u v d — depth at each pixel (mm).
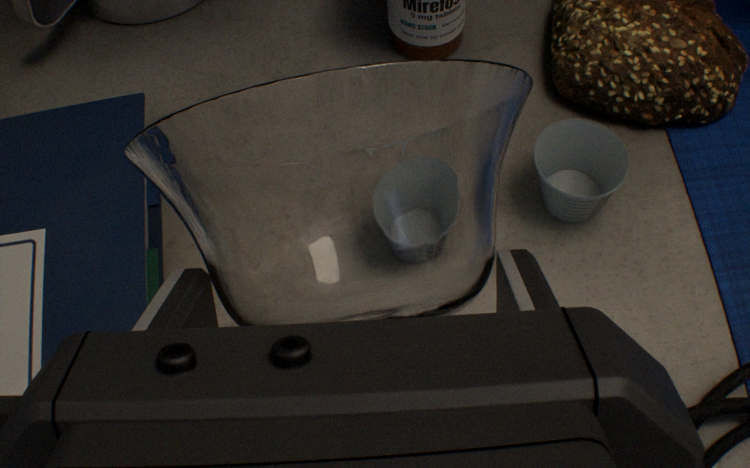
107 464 116
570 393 122
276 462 115
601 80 424
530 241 410
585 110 447
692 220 410
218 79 471
